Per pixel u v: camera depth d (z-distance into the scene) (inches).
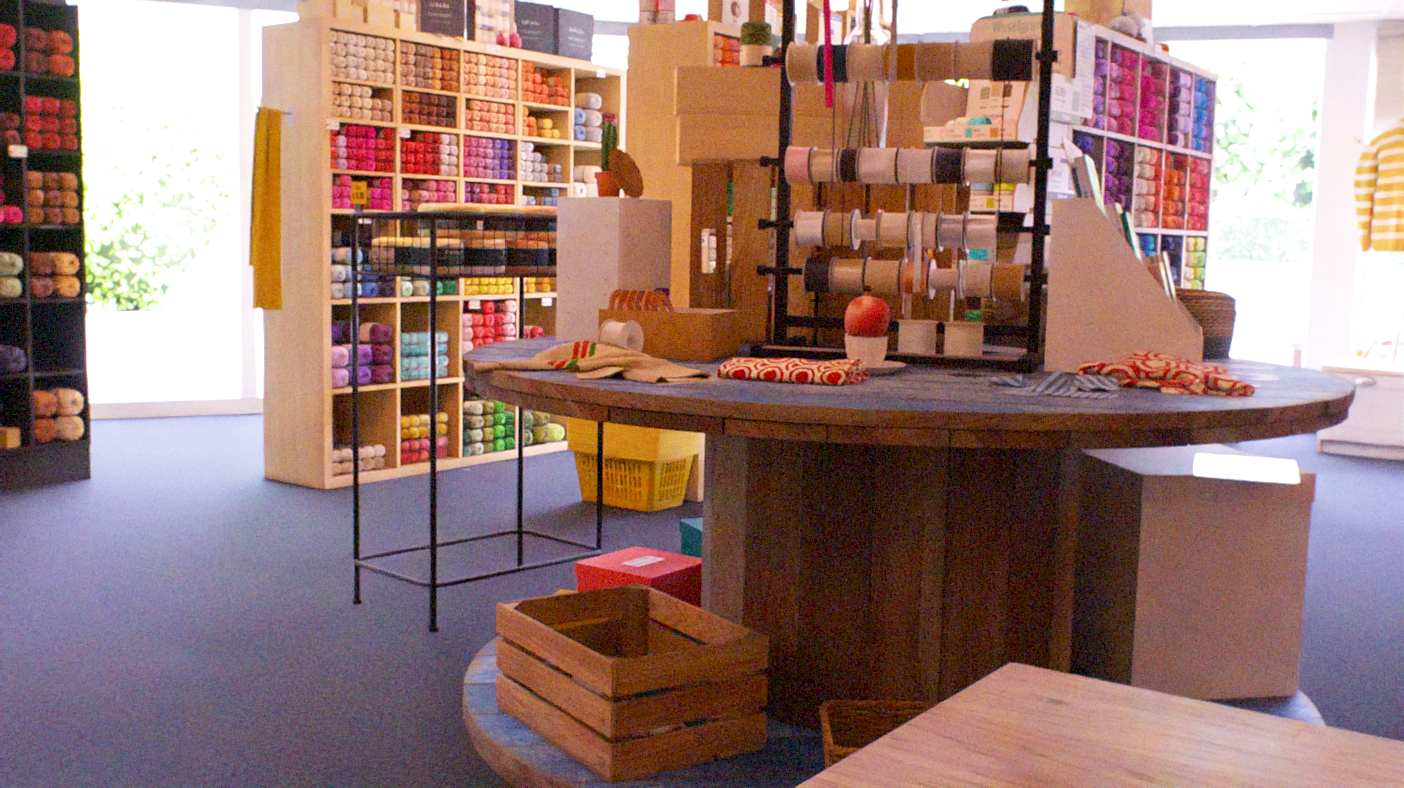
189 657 127.10
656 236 130.69
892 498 102.54
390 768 102.07
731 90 134.76
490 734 103.65
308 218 208.40
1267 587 114.67
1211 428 85.12
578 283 127.14
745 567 109.02
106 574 156.51
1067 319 107.85
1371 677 128.61
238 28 286.03
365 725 110.85
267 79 211.65
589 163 265.95
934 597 103.29
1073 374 106.61
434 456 135.51
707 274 130.00
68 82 208.62
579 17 257.07
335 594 150.59
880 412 81.79
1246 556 114.02
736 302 129.54
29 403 206.20
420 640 134.42
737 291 129.40
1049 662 109.25
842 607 104.32
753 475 107.77
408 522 188.84
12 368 203.03
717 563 113.03
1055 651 110.29
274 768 101.41
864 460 102.55
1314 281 297.72
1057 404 86.06
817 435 82.86
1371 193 273.66
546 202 246.50
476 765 103.10
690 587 134.04
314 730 109.41
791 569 105.86
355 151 211.04
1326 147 294.20
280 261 208.16
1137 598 112.88
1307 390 98.42
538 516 194.93
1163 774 16.58
